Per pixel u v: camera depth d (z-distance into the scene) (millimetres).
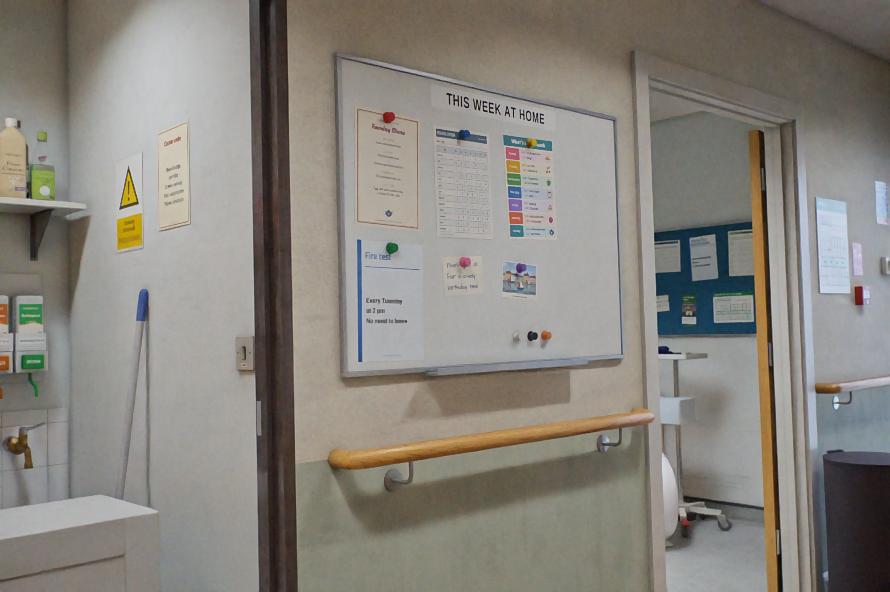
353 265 2099
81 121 3084
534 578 2490
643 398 2882
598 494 2703
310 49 2060
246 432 2203
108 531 2074
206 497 2360
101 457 2919
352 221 2103
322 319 2045
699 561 4350
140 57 2710
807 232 3704
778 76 3635
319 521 2013
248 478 2194
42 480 3063
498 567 2395
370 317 2125
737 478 5185
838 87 4026
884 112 4377
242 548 2213
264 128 2017
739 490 5175
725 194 5259
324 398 2038
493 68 2478
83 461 3041
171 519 2519
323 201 2064
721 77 3323
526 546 2474
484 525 2367
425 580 2218
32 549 1953
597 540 2688
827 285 3835
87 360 3021
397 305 2184
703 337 5362
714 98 3280
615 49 2875
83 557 2030
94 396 2970
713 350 5310
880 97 4352
